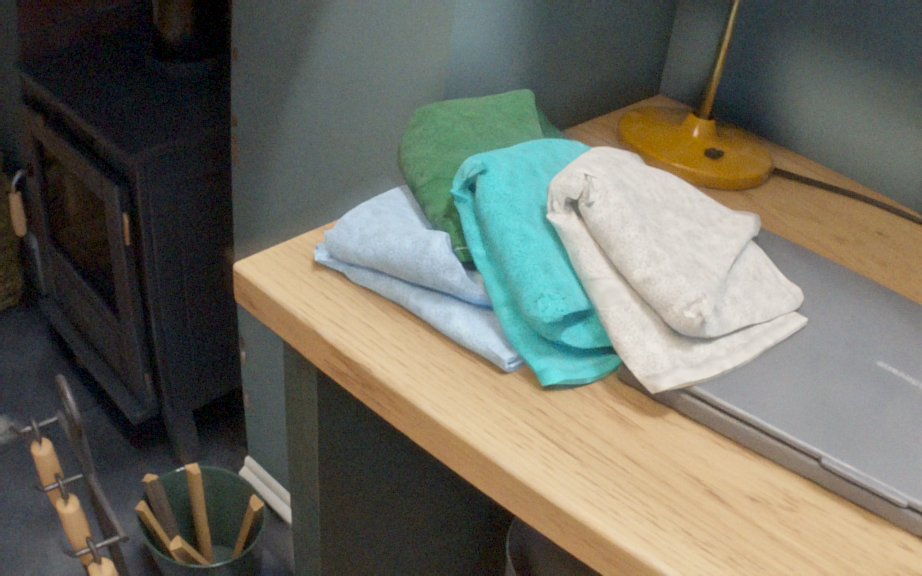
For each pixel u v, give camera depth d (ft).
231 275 3.867
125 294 3.507
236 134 2.776
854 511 1.288
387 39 2.112
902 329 1.670
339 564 2.437
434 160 1.758
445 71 2.015
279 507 3.531
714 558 1.189
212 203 3.573
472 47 2.044
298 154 2.559
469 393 1.469
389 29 2.094
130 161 3.062
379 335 1.580
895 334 1.649
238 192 2.896
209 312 3.854
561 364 1.519
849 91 2.487
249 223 2.915
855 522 1.265
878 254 2.136
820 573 1.164
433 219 1.676
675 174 2.338
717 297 1.574
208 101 3.566
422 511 2.720
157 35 3.728
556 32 2.303
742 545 1.214
